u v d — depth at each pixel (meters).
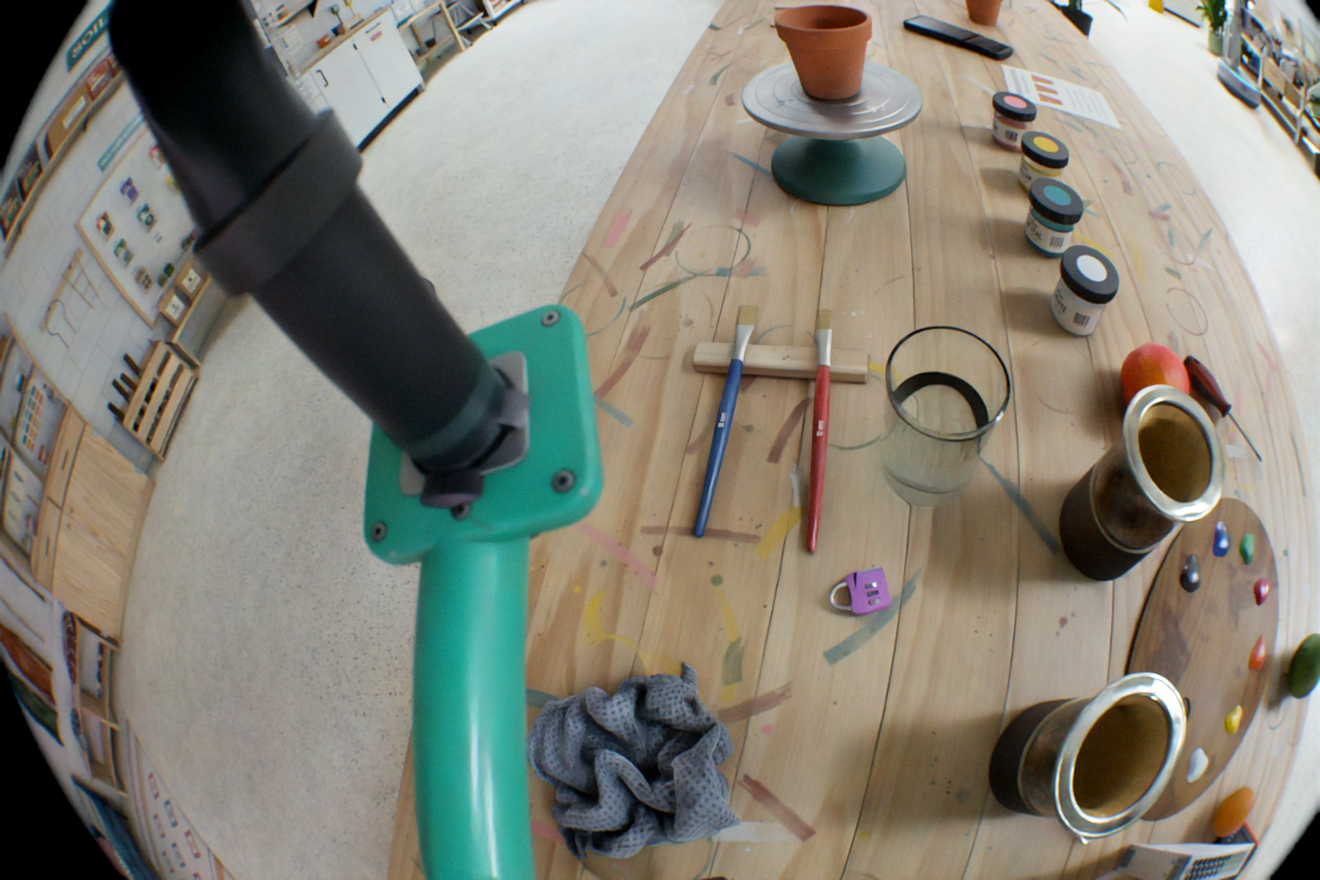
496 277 1.853
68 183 0.896
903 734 0.318
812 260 0.549
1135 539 0.272
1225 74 1.867
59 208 0.884
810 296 0.525
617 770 0.309
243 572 1.448
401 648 1.216
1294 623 0.217
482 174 2.306
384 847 0.908
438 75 3.605
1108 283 0.385
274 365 1.997
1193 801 0.187
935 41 0.802
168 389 2.004
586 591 0.422
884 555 0.389
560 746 0.338
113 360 1.682
